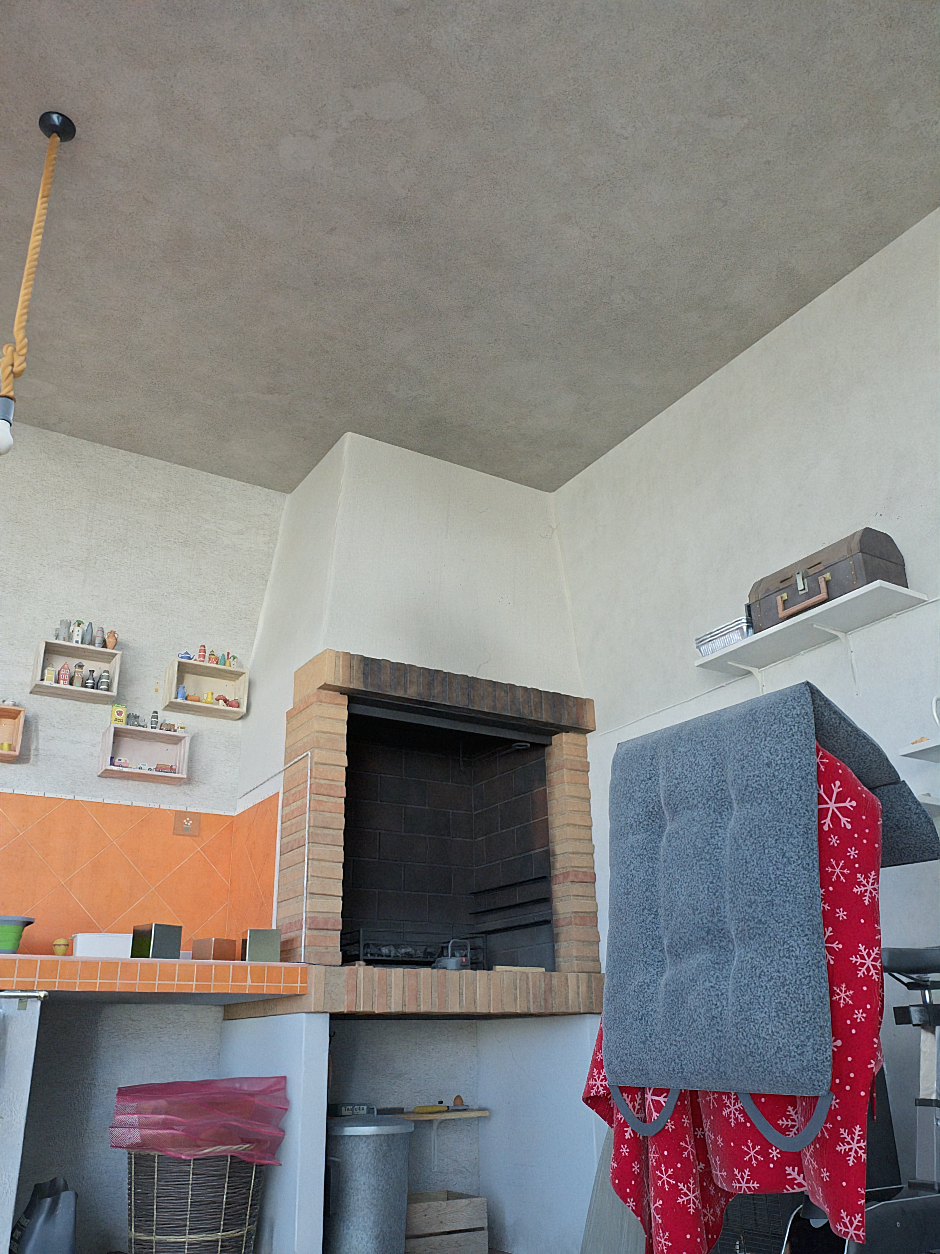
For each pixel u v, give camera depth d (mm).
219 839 3827
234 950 3398
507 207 2998
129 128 2719
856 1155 1644
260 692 3938
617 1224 2674
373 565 3804
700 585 3604
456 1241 3497
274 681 3827
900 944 2683
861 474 3085
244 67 2557
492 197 2962
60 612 3806
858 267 3249
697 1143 2096
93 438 4079
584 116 2709
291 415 3956
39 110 2661
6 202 2946
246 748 3942
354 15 2433
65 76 2570
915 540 2877
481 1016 3722
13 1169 2540
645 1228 1962
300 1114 2950
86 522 3976
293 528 4292
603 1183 2758
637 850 2110
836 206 3014
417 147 2793
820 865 1826
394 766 4255
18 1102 2593
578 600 4220
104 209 2978
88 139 2749
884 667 2887
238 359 3632
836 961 1754
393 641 3681
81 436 4064
